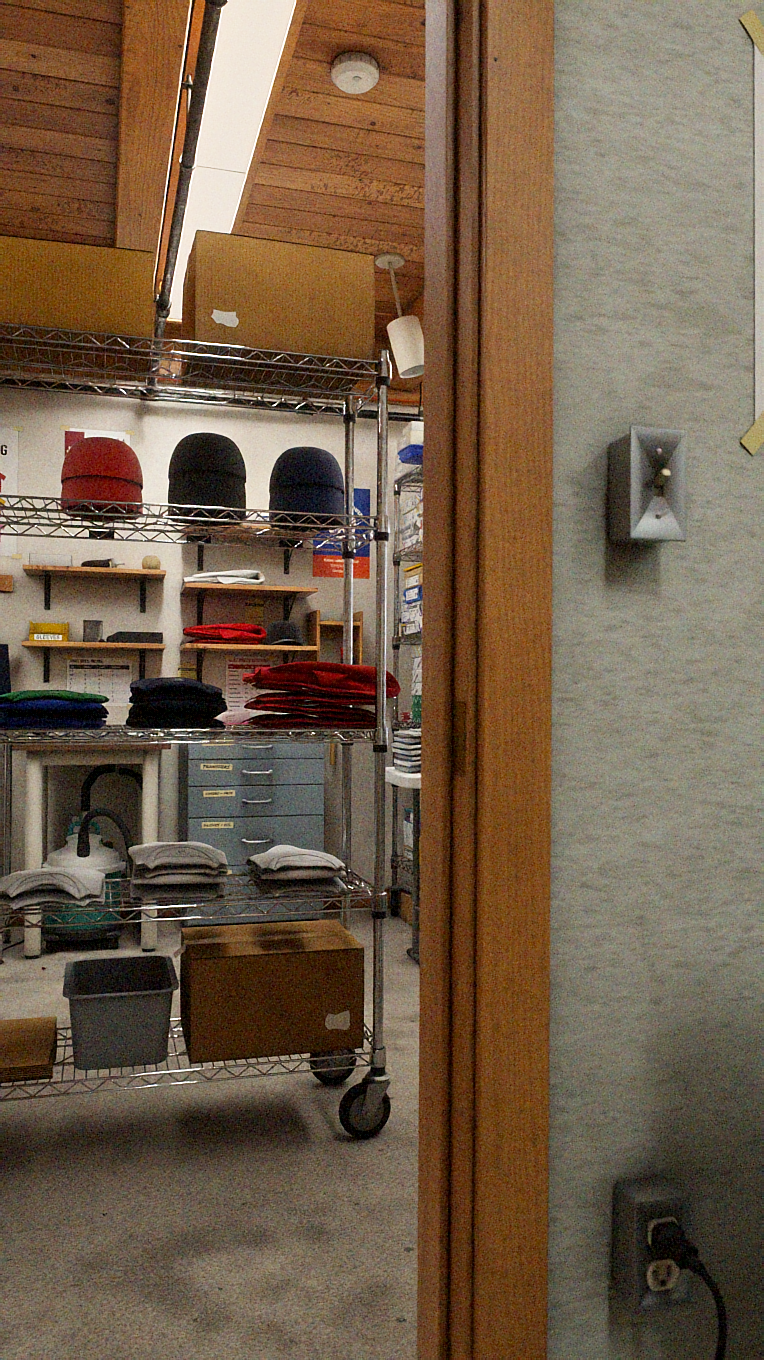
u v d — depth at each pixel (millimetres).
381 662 2266
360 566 4682
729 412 989
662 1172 961
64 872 2179
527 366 912
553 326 937
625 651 955
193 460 2221
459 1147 921
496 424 903
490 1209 895
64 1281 1684
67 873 2175
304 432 4614
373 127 2951
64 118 2912
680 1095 968
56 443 4310
